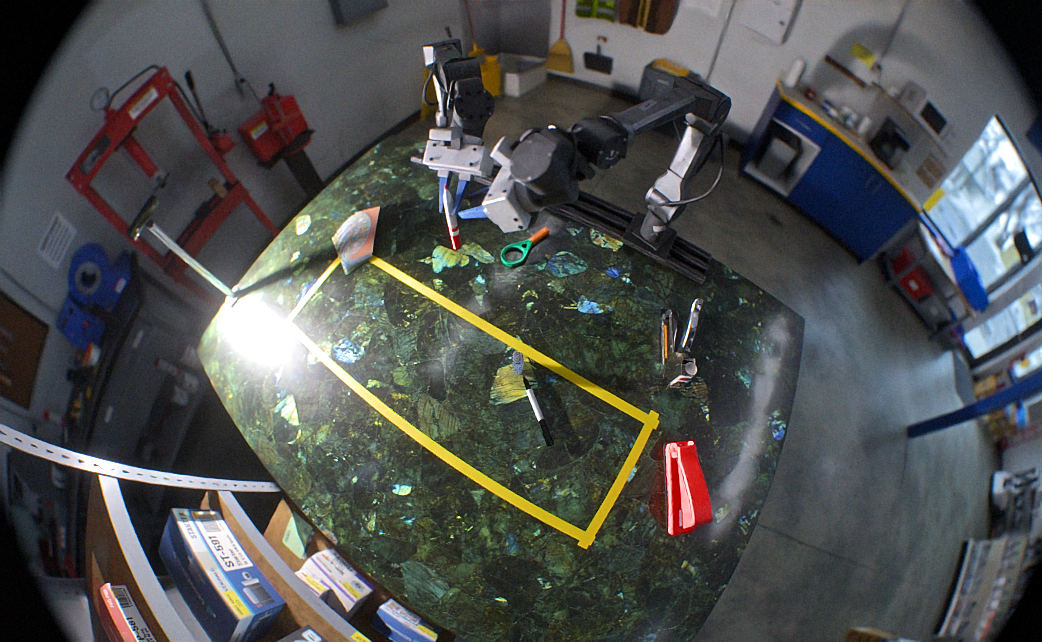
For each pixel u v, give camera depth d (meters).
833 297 1.655
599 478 0.567
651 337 0.685
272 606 0.320
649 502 0.544
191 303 1.288
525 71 2.335
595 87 2.568
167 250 0.983
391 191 0.881
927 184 0.990
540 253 0.773
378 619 0.556
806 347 1.496
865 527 0.989
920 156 0.906
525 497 0.553
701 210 1.903
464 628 0.435
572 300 0.720
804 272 1.730
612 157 0.361
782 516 1.119
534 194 0.392
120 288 0.592
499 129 2.251
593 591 0.472
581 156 0.345
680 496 0.528
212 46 0.552
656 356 0.667
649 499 0.546
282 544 0.673
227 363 0.645
